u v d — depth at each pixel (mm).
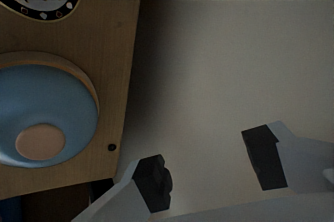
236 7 138
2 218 261
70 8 133
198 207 179
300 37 105
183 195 199
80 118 126
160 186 87
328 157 53
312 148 58
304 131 104
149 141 264
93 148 191
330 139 96
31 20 129
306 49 103
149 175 80
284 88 112
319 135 99
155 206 85
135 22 155
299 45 105
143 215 83
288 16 110
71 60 148
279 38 113
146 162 90
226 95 147
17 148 111
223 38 148
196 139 179
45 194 359
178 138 204
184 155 195
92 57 153
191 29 180
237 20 137
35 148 115
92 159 196
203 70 168
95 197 223
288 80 110
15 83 109
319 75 98
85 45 147
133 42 162
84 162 194
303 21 104
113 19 148
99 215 67
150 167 85
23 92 109
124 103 183
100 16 143
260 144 70
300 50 105
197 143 177
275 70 116
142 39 273
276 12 115
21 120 112
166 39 218
